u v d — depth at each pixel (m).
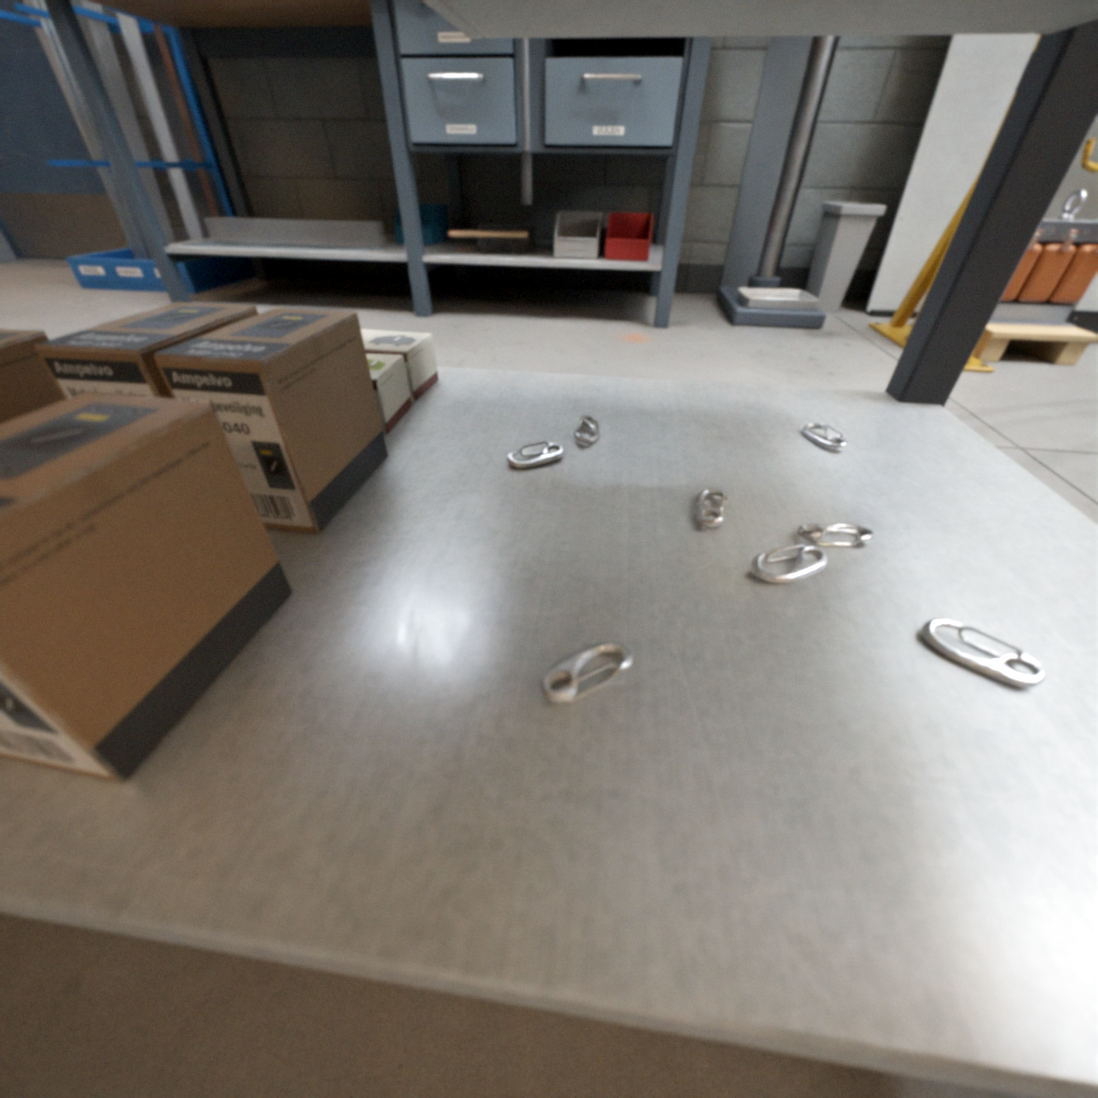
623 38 1.725
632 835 0.184
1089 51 0.367
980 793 0.198
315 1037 0.317
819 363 1.457
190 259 1.942
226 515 0.230
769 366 1.428
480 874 0.173
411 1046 0.314
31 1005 0.327
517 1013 0.327
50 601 0.162
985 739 0.217
